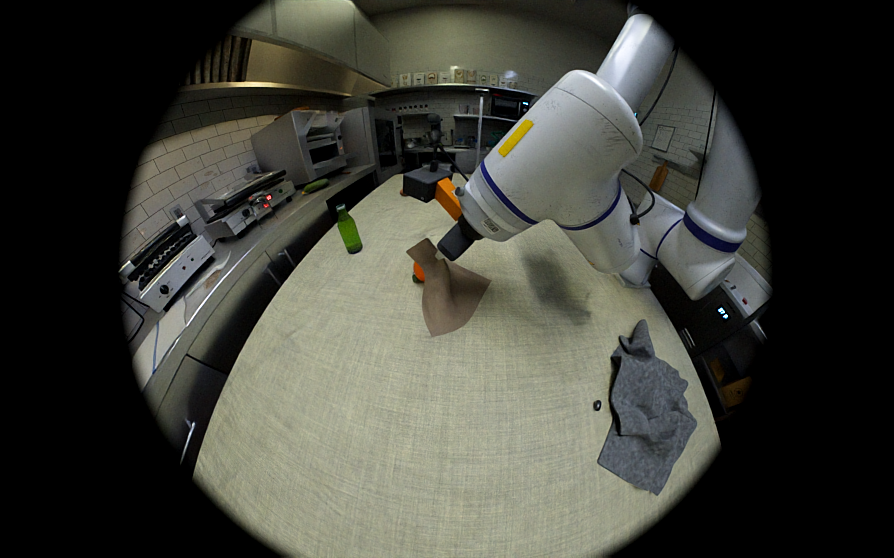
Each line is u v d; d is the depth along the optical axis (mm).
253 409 147
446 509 99
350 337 296
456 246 233
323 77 656
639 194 1192
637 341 214
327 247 511
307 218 558
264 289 379
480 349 288
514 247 506
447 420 202
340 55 415
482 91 701
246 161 504
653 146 795
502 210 159
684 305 452
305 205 516
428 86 1396
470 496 114
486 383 244
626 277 382
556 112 78
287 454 116
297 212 482
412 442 175
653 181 918
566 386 222
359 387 230
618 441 122
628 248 141
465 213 191
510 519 80
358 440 166
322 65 550
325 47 306
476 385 242
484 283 400
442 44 1068
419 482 130
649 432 95
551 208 141
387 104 1733
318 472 112
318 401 198
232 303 258
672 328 248
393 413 205
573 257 481
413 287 392
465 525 79
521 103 1366
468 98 1652
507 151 124
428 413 209
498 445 169
